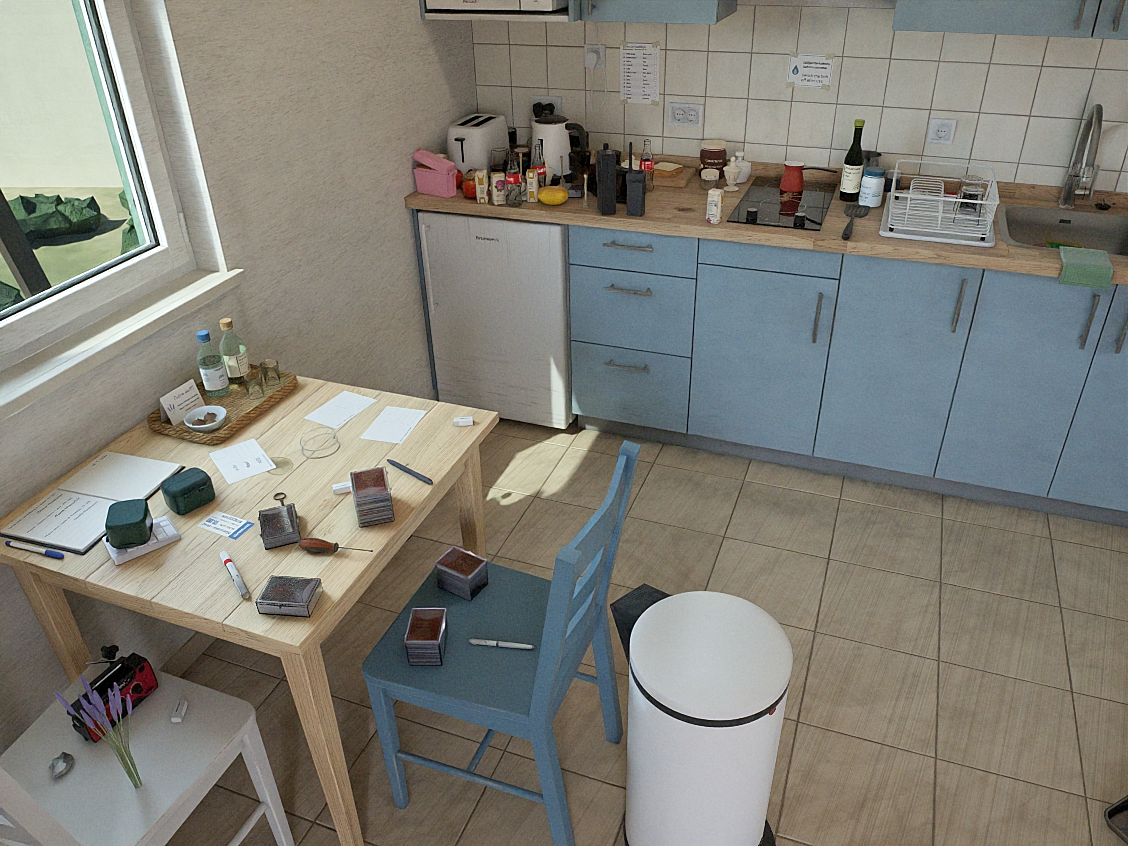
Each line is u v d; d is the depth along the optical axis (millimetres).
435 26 3029
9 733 1876
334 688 2315
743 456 3197
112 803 1512
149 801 1514
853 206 2808
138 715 1677
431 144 3147
